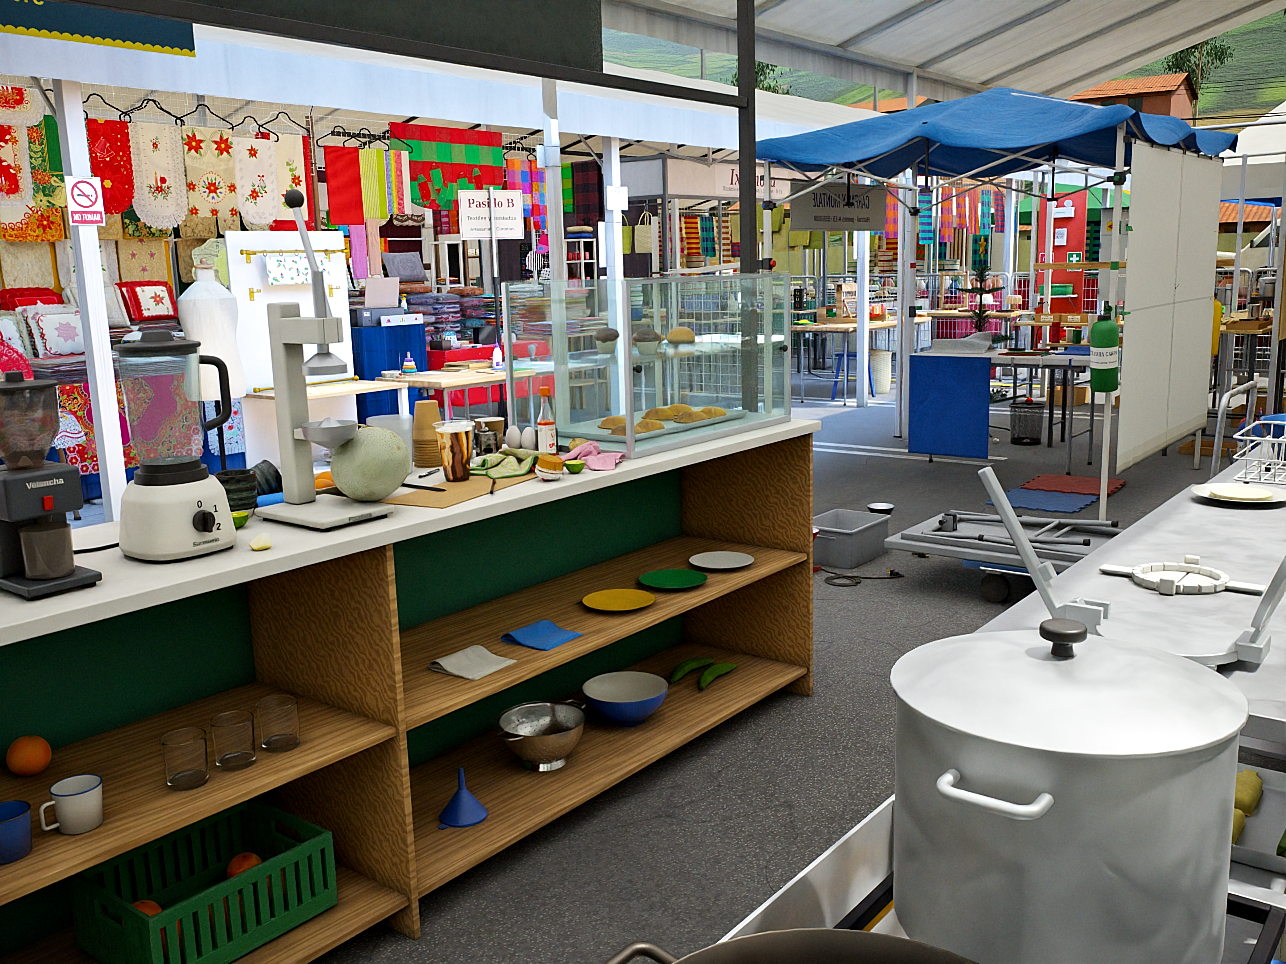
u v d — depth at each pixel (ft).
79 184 16.043
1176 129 20.045
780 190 43.599
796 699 12.201
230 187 26.915
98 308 16.430
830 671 12.995
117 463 16.868
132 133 24.980
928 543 15.686
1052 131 18.847
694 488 12.741
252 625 8.623
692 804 9.914
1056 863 3.135
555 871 8.884
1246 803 7.987
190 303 18.499
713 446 10.322
